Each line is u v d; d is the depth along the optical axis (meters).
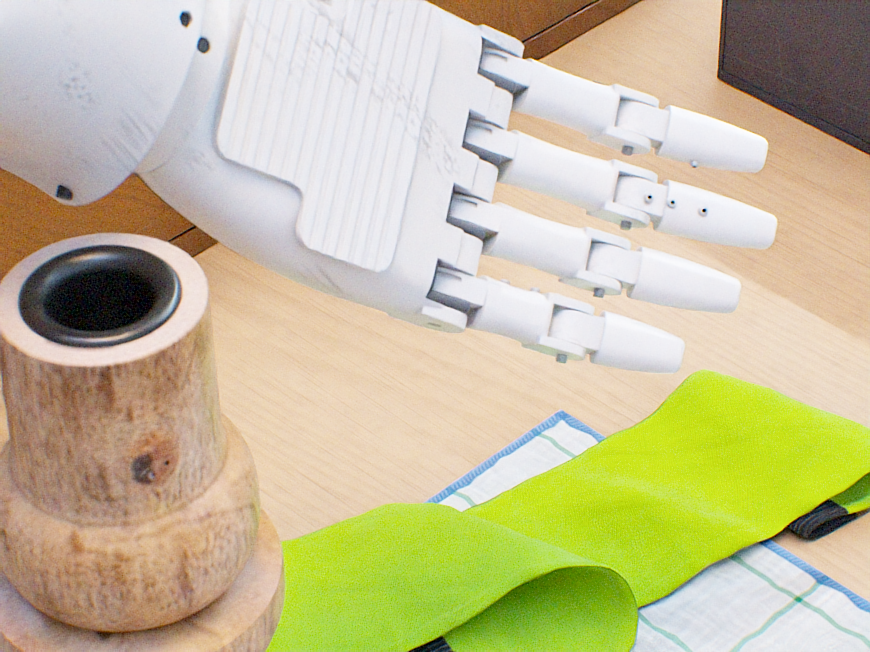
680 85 1.019
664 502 0.814
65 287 0.595
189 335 0.578
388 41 0.640
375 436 0.855
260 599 0.629
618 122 0.692
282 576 0.638
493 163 0.670
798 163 0.976
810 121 0.994
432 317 0.657
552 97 0.680
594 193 0.683
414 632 0.770
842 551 0.809
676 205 0.690
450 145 0.656
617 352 0.679
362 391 0.873
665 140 0.692
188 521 0.601
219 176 0.615
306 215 0.624
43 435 0.585
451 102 0.656
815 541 0.813
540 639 0.773
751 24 0.994
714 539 0.802
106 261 0.598
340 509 0.827
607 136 0.689
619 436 0.846
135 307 0.602
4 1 0.545
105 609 0.603
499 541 0.787
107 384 0.572
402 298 0.651
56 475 0.591
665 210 0.690
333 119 0.630
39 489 0.598
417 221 0.648
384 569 0.793
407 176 0.642
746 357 0.885
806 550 0.810
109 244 0.600
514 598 0.786
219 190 0.617
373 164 0.636
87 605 0.603
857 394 0.869
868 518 0.821
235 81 0.614
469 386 0.874
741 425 0.838
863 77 0.963
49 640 0.617
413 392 0.872
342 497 0.831
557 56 1.036
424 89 0.646
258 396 0.871
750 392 0.846
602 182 0.684
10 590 0.630
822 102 0.985
